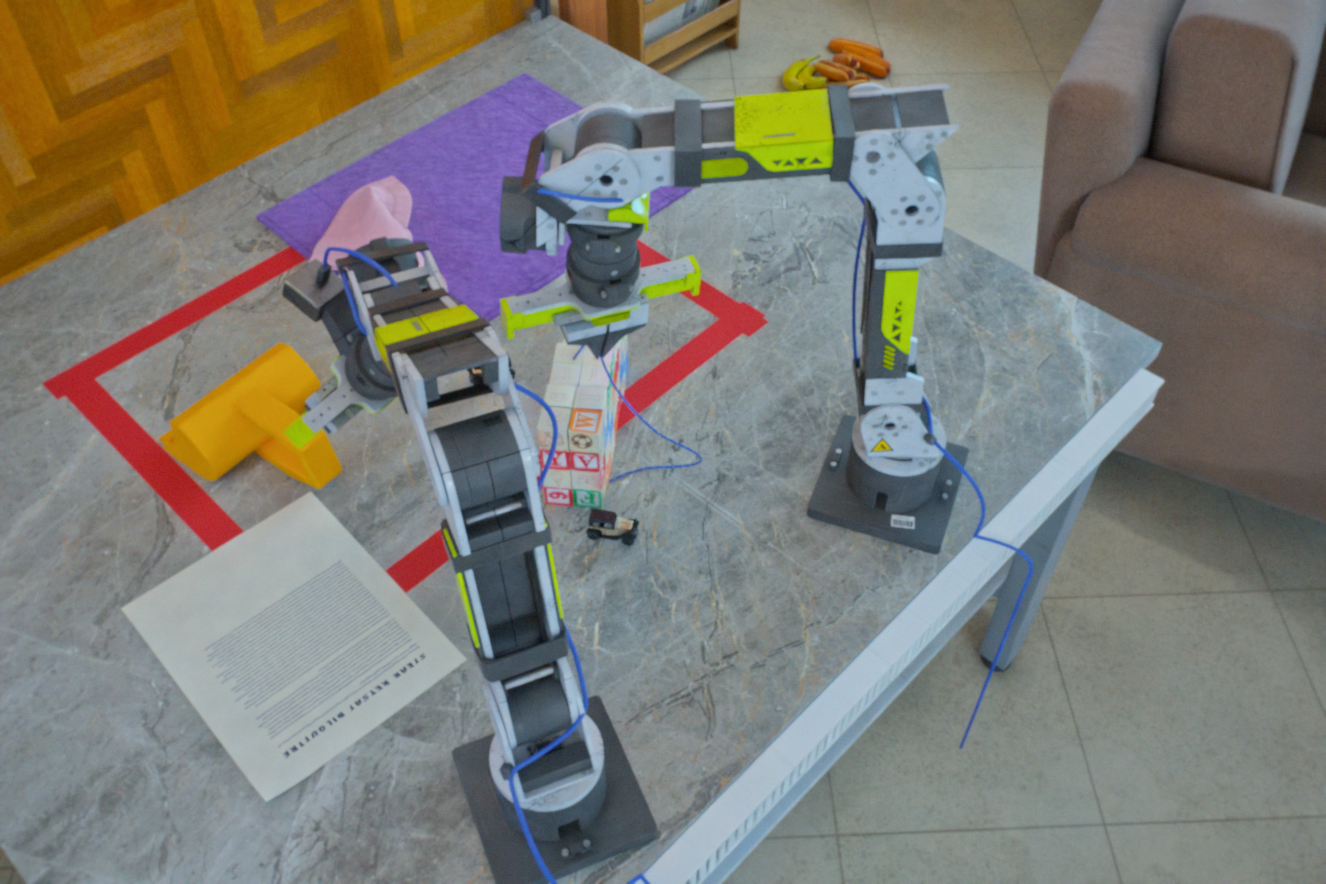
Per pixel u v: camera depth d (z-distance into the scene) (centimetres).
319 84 168.9
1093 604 205.1
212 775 107.8
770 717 111.5
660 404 137.1
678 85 179.2
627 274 105.5
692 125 95.4
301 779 107.3
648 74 181.1
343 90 172.5
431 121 172.4
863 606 119.4
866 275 109.0
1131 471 224.2
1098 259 182.2
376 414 136.1
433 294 96.4
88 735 110.3
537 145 99.1
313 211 159.1
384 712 111.8
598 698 111.1
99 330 145.0
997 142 291.4
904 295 104.2
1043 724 190.5
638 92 178.0
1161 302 182.7
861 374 119.6
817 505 125.7
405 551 123.8
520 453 78.5
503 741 94.4
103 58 144.1
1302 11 172.8
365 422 135.4
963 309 147.5
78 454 132.3
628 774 106.2
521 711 94.4
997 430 134.6
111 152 151.3
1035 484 129.9
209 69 155.2
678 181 95.3
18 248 149.1
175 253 154.3
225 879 101.7
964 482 129.7
